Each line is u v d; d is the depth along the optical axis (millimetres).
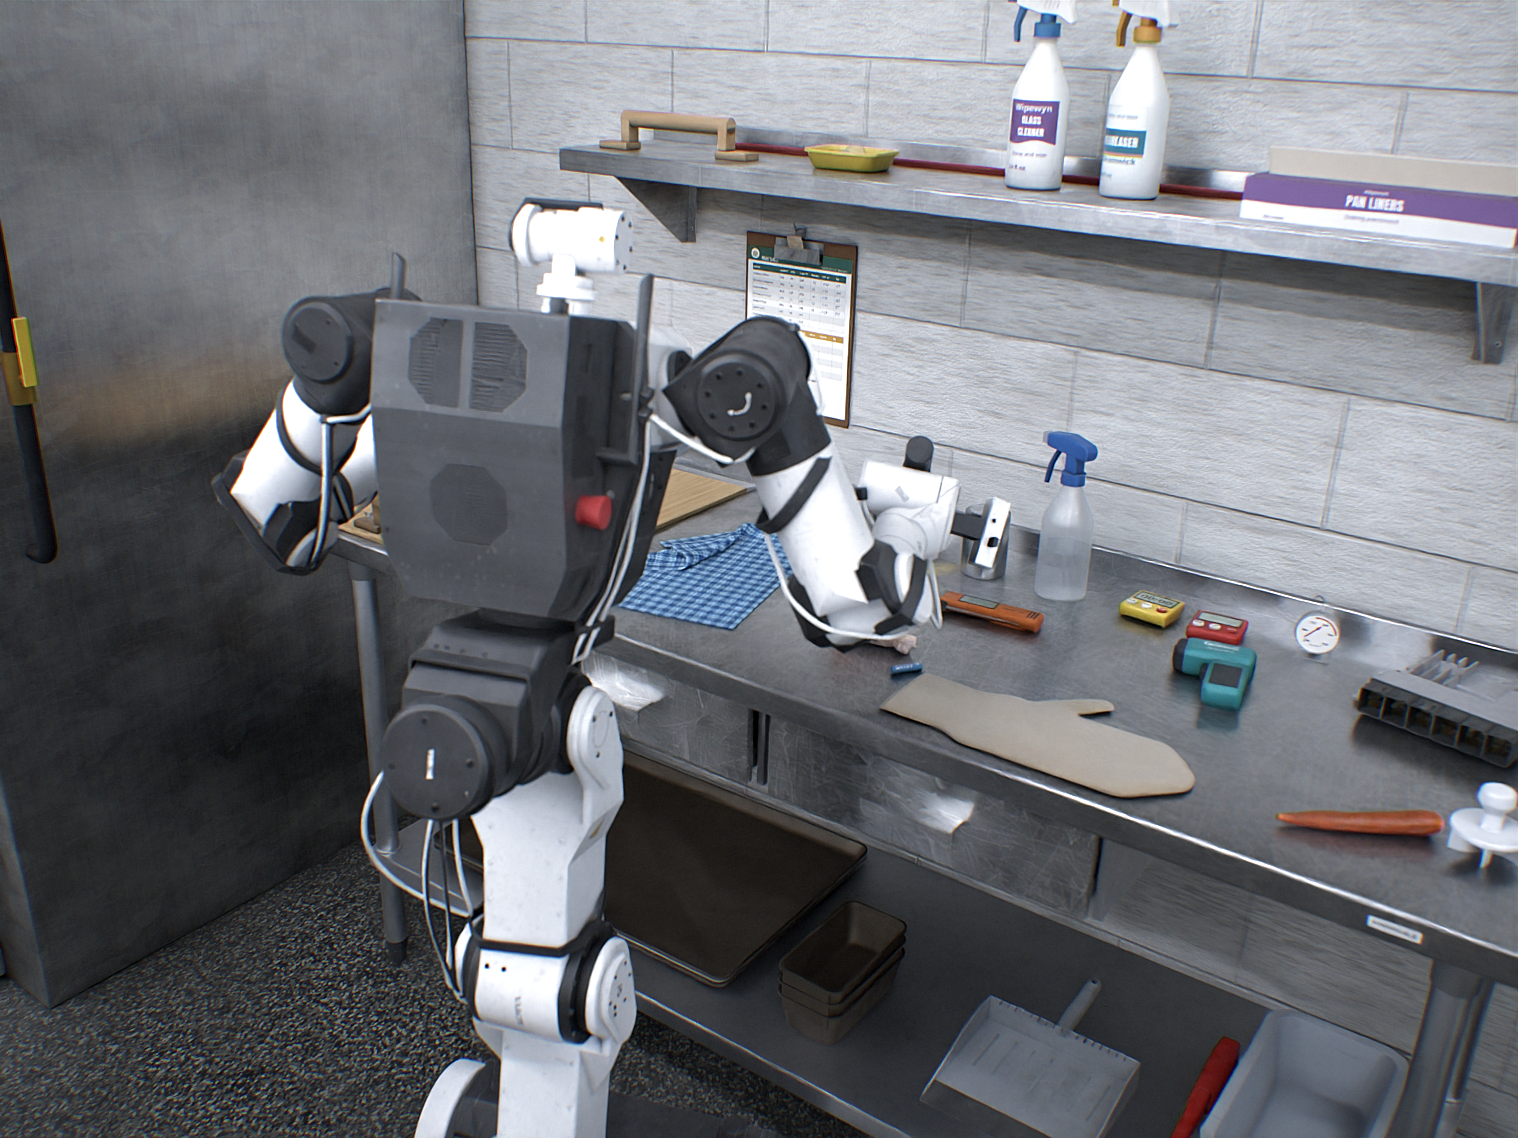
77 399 2233
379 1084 2319
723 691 1818
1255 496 2041
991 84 2094
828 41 2235
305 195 2488
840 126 2268
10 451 2164
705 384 1298
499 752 1306
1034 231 2123
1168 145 1965
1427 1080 1441
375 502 2196
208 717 2591
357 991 2534
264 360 2503
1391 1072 1933
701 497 2413
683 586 2062
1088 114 2020
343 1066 2356
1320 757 1640
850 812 1776
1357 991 2176
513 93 2667
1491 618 1895
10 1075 2312
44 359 2173
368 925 2715
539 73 2614
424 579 1350
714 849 2526
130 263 2250
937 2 2106
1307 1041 2009
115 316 2251
